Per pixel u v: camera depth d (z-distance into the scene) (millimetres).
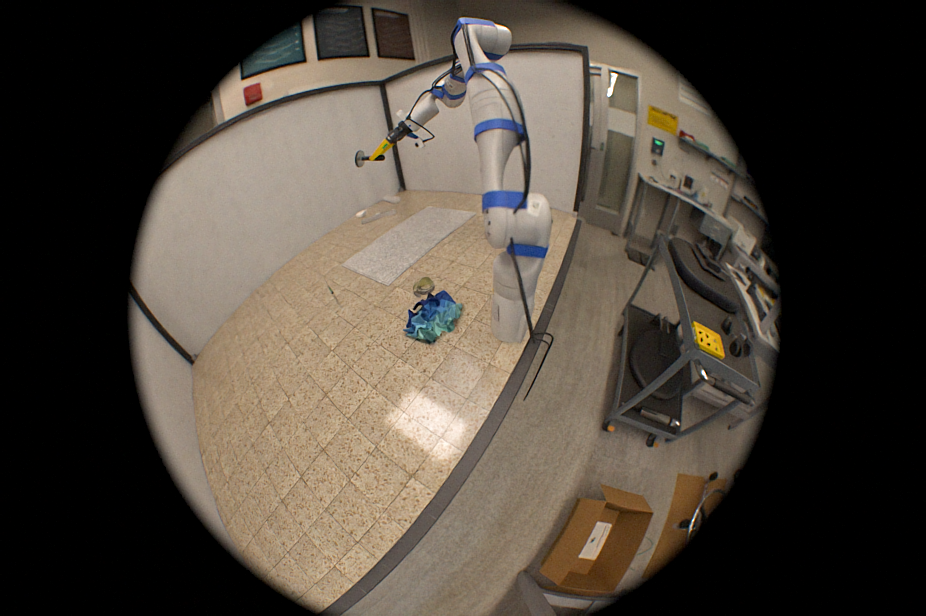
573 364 1242
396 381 474
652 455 727
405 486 317
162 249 299
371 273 766
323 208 1074
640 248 2060
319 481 313
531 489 806
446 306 613
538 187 1006
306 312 674
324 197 1048
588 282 1725
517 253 327
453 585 475
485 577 499
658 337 884
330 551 203
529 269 358
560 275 662
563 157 814
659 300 1476
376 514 276
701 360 360
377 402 441
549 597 259
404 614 314
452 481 323
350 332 588
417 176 1385
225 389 461
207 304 618
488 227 320
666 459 670
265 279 906
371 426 403
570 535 482
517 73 587
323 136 833
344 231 1116
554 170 890
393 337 561
